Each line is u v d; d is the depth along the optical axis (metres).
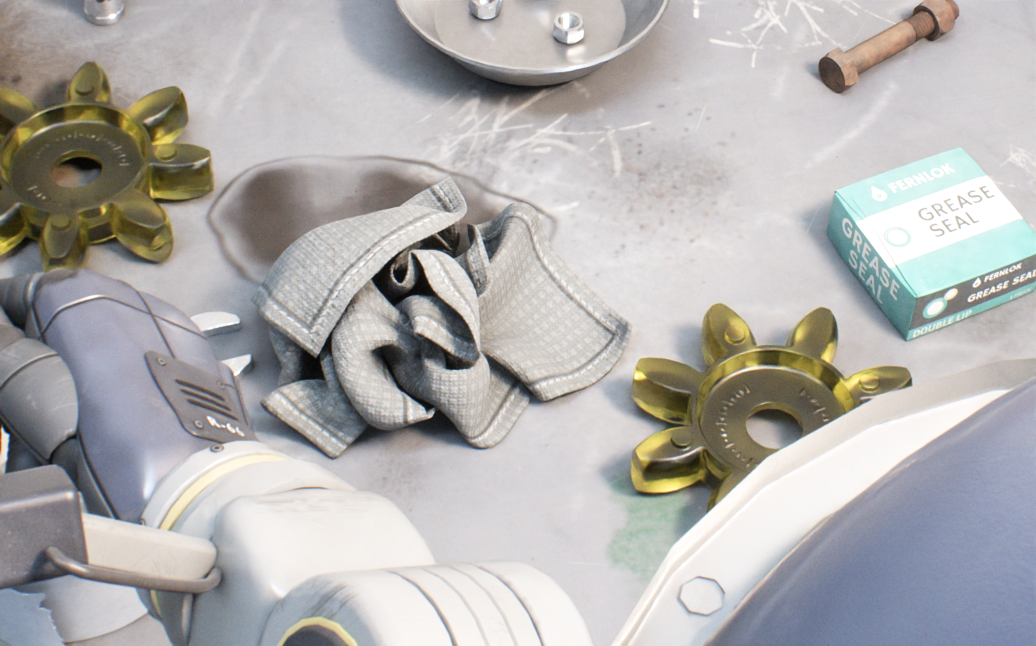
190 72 0.949
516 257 0.842
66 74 0.942
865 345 0.858
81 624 0.720
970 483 0.157
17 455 0.650
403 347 0.788
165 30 0.969
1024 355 0.859
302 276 0.792
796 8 1.012
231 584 0.513
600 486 0.796
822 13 1.010
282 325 0.790
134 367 0.585
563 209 0.903
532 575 0.513
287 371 0.804
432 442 0.806
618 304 0.865
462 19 0.970
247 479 0.536
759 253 0.892
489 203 0.901
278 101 0.939
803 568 0.163
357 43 0.971
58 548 0.455
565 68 0.909
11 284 0.622
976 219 0.874
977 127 0.959
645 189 0.915
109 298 0.606
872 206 0.876
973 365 0.854
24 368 0.583
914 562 0.154
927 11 0.992
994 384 0.229
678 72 0.972
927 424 0.226
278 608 0.493
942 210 0.877
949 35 1.005
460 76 0.960
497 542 0.774
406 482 0.791
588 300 0.857
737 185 0.921
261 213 0.887
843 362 0.850
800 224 0.906
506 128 0.937
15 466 0.648
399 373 0.800
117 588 0.715
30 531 0.452
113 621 0.727
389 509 0.549
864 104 0.965
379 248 0.789
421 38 0.977
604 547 0.776
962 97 0.973
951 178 0.891
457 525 0.778
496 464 0.800
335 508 0.537
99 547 0.480
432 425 0.812
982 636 0.146
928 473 0.162
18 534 0.450
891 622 0.151
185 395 0.585
